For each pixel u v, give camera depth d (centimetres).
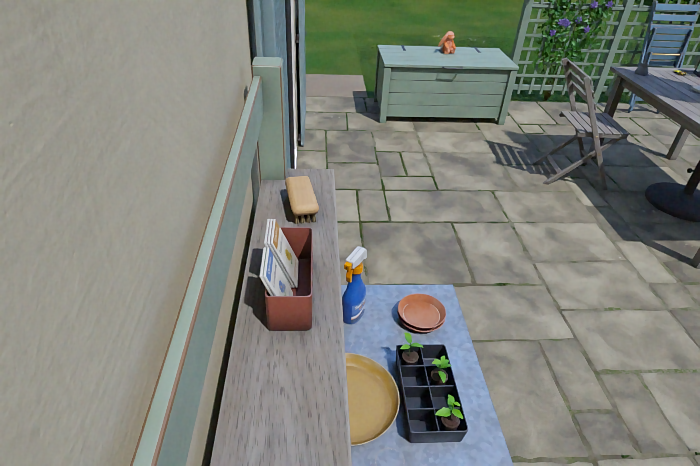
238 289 96.2
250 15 113.1
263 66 96.3
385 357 121.1
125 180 38.9
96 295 33.8
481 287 271.4
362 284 125.5
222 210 58.0
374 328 128.8
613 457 193.4
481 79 430.4
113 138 36.6
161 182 48.0
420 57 434.7
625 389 219.6
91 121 33.0
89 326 32.7
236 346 72.0
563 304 262.9
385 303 136.6
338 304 80.0
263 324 75.8
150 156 44.8
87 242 32.4
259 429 61.4
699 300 269.9
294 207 95.1
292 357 70.8
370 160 388.7
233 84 89.9
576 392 217.2
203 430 66.2
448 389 110.5
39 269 26.8
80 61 31.4
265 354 71.1
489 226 320.1
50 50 27.9
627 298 268.9
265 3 106.6
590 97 322.1
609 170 391.1
